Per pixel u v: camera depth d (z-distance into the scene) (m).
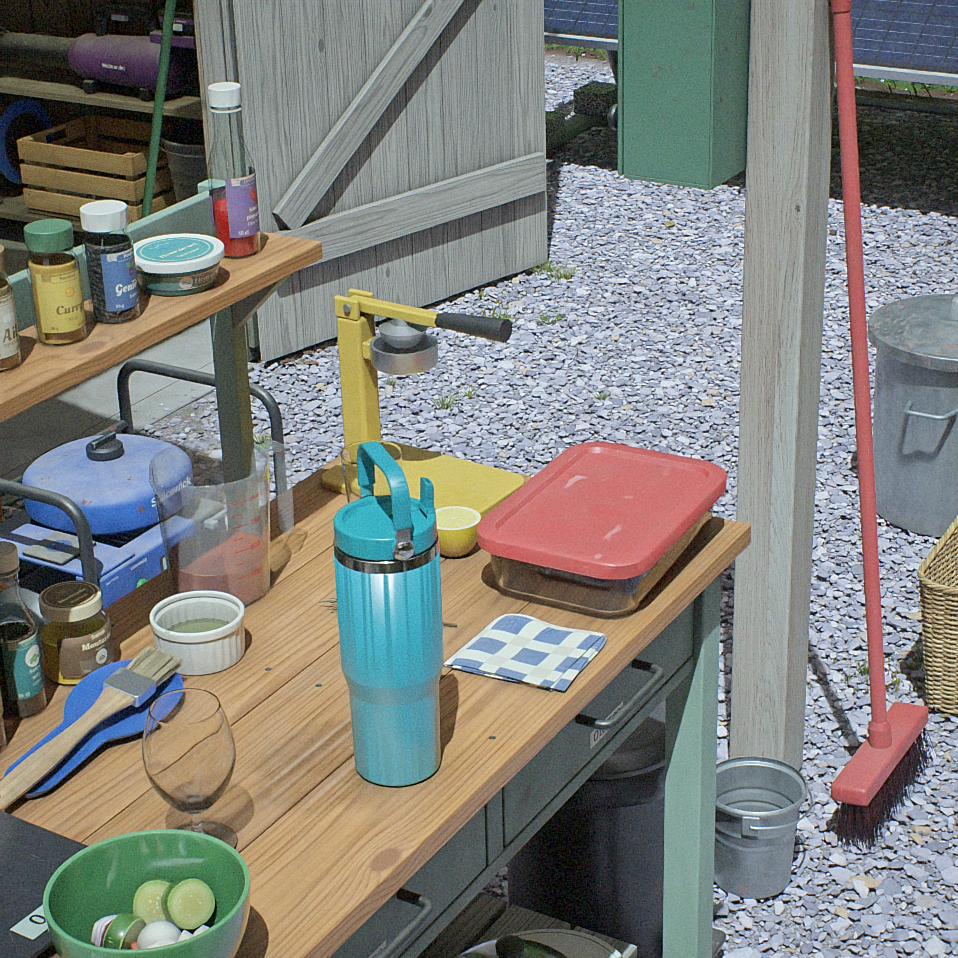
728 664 3.502
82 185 5.502
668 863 2.341
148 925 1.528
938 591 3.224
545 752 1.928
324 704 1.884
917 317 3.859
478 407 4.570
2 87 5.498
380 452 1.668
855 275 2.784
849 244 2.770
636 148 2.725
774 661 3.054
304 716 1.866
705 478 2.147
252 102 4.569
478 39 5.004
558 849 2.632
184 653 1.927
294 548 2.176
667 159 2.707
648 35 2.653
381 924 1.713
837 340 4.890
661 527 2.034
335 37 4.684
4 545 1.828
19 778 1.749
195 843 1.553
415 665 1.700
